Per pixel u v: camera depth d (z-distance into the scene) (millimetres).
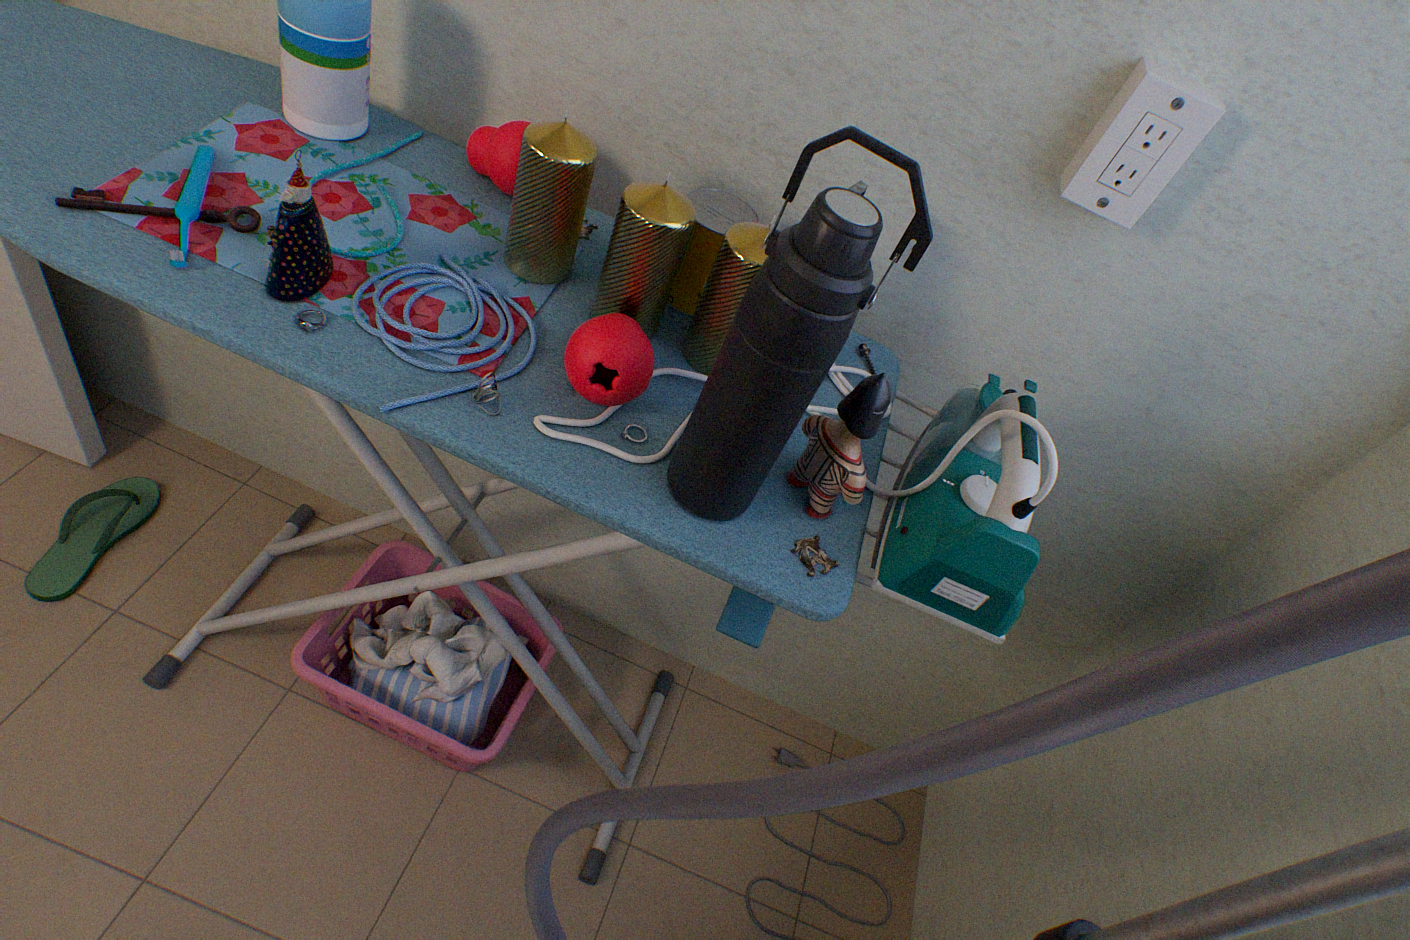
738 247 698
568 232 761
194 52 858
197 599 1354
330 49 766
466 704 1265
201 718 1244
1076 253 840
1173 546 1051
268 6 919
